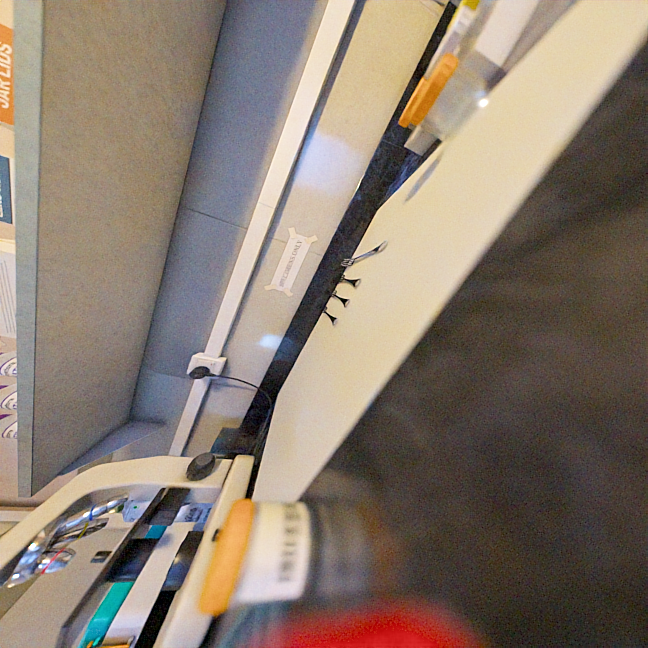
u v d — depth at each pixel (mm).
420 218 168
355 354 166
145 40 218
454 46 159
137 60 219
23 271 219
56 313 258
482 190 106
